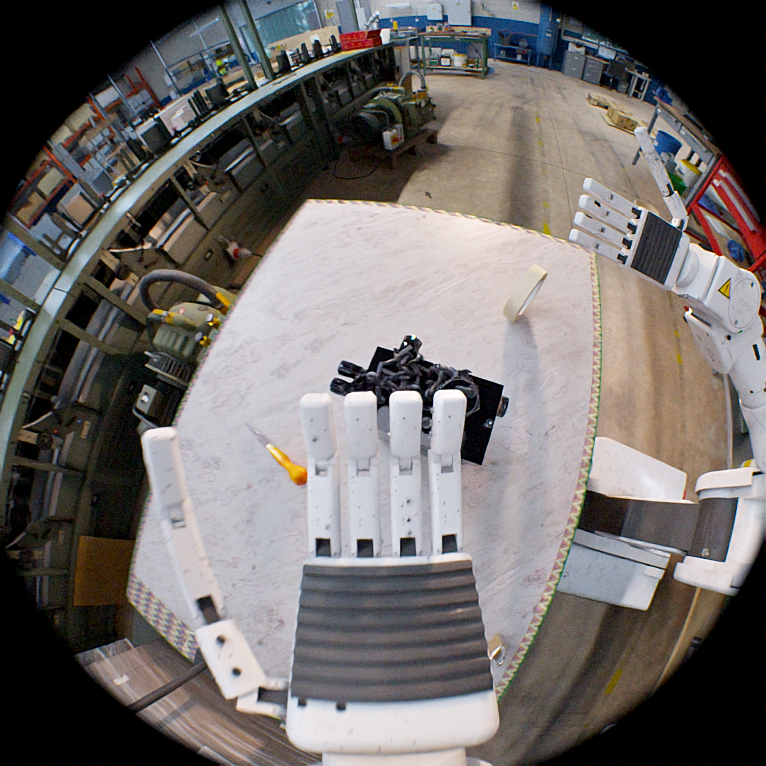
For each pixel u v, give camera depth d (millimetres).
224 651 65
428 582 94
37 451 1012
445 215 606
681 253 191
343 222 644
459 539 117
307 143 1699
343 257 597
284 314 564
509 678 272
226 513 436
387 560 106
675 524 328
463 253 555
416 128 1845
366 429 120
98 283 797
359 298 548
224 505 442
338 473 131
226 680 56
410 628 80
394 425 120
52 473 794
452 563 100
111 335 987
